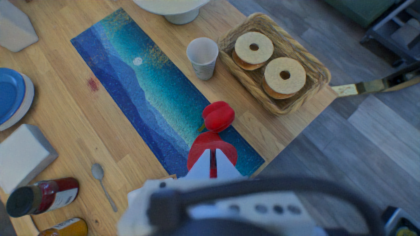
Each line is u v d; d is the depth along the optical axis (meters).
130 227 0.094
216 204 0.107
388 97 1.400
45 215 0.414
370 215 0.080
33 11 0.601
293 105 0.418
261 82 0.484
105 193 0.413
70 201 0.406
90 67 0.525
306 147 1.315
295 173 1.266
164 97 0.486
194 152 0.335
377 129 1.332
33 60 0.542
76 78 0.518
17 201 0.324
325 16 1.650
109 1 0.600
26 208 0.320
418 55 1.268
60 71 0.527
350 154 1.288
